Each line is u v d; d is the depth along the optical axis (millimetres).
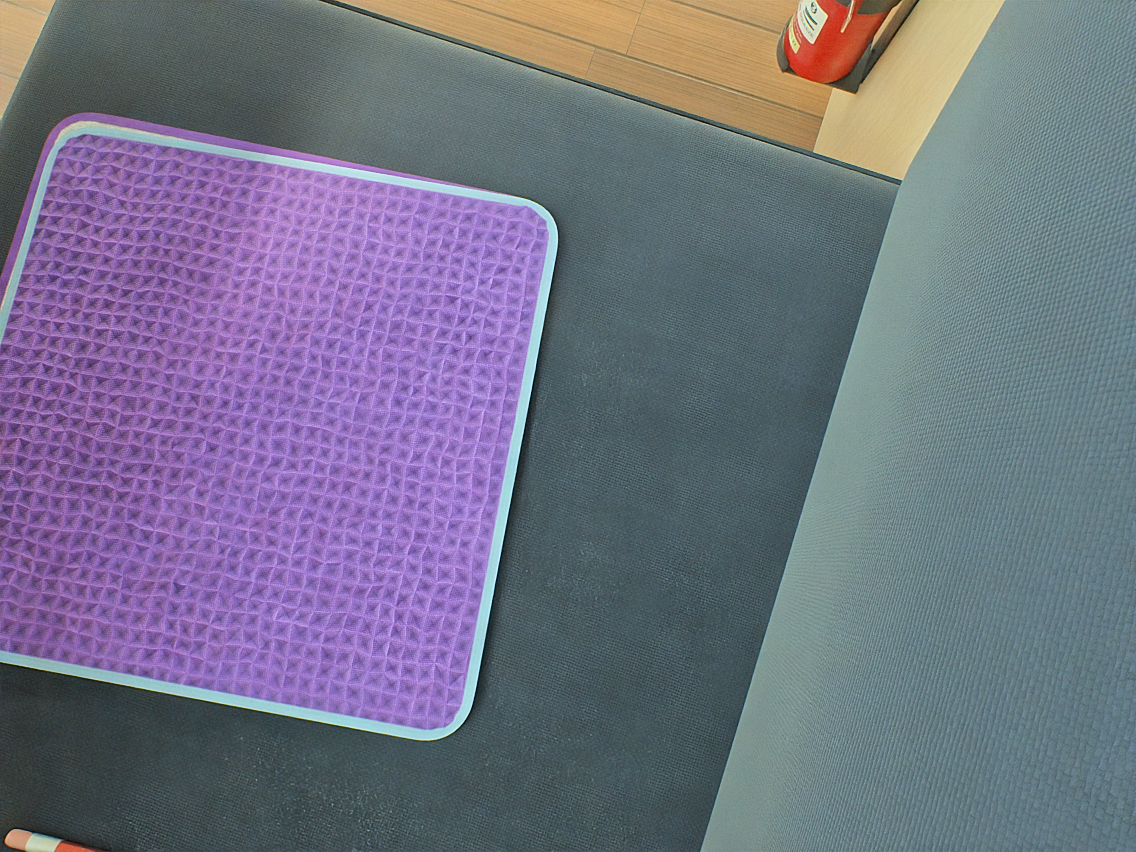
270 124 396
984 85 227
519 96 401
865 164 730
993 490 152
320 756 353
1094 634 120
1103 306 141
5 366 373
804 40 813
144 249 380
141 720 355
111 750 353
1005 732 129
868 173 417
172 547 360
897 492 188
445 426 367
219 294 376
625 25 1076
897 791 149
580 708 356
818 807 174
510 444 367
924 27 683
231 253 379
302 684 352
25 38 1075
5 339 375
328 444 366
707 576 365
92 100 399
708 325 382
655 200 392
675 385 377
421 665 353
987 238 187
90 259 380
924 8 706
